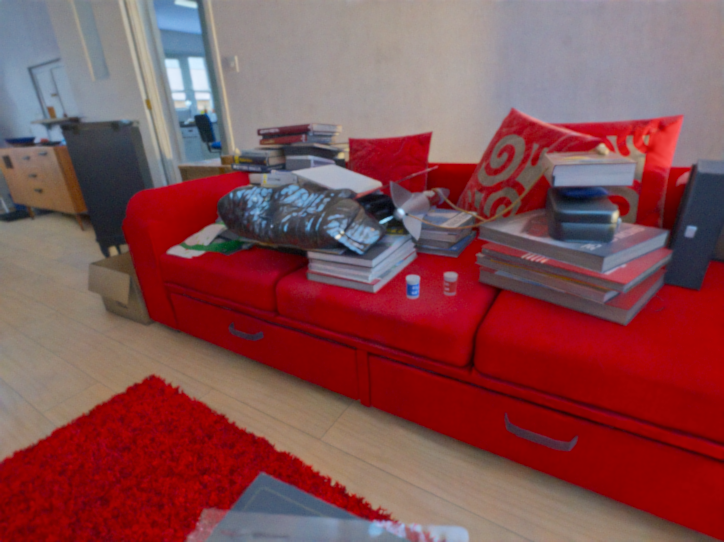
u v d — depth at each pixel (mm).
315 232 1035
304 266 1305
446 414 993
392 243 1097
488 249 995
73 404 1318
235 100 2512
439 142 1898
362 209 1112
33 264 2776
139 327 1803
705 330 769
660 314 833
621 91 1453
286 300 1140
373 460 1037
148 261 1537
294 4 2045
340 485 972
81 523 881
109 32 2782
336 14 1942
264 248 1413
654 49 1361
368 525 348
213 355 1551
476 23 1629
